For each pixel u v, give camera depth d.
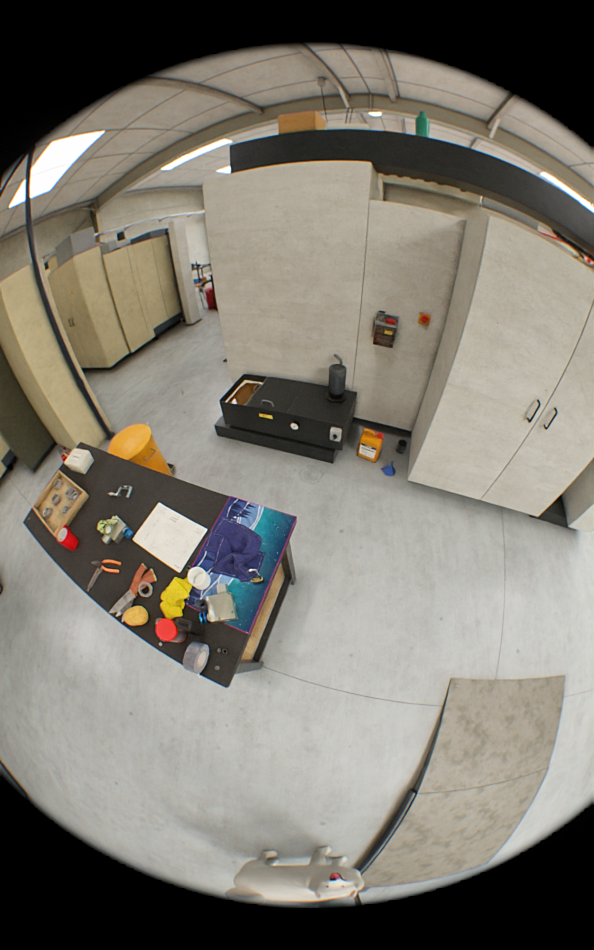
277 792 0.779
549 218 0.613
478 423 1.424
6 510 1.865
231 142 2.678
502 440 1.434
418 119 0.436
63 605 1.389
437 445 1.670
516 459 1.486
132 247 2.691
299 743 1.029
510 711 0.960
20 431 1.896
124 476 1.192
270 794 0.764
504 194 0.665
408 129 1.925
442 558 1.771
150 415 2.785
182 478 2.214
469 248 0.917
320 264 1.495
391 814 0.607
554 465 1.370
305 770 0.901
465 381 1.265
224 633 0.783
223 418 2.485
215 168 4.326
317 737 1.056
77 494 1.074
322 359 2.119
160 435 2.563
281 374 2.364
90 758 0.613
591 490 1.454
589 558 1.599
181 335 4.299
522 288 0.760
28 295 0.981
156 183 3.891
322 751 0.993
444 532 1.901
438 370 1.592
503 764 0.659
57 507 1.048
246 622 0.811
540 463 1.416
